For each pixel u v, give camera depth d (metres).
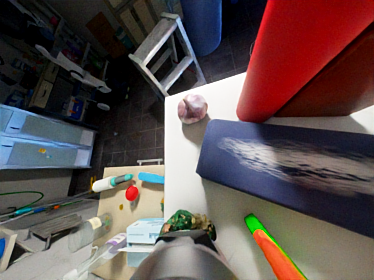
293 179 0.095
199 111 0.160
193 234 0.066
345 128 0.120
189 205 0.164
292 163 0.097
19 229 0.783
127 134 1.685
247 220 0.116
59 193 1.673
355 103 0.101
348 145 0.087
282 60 0.066
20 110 1.190
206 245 0.061
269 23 0.059
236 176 0.112
